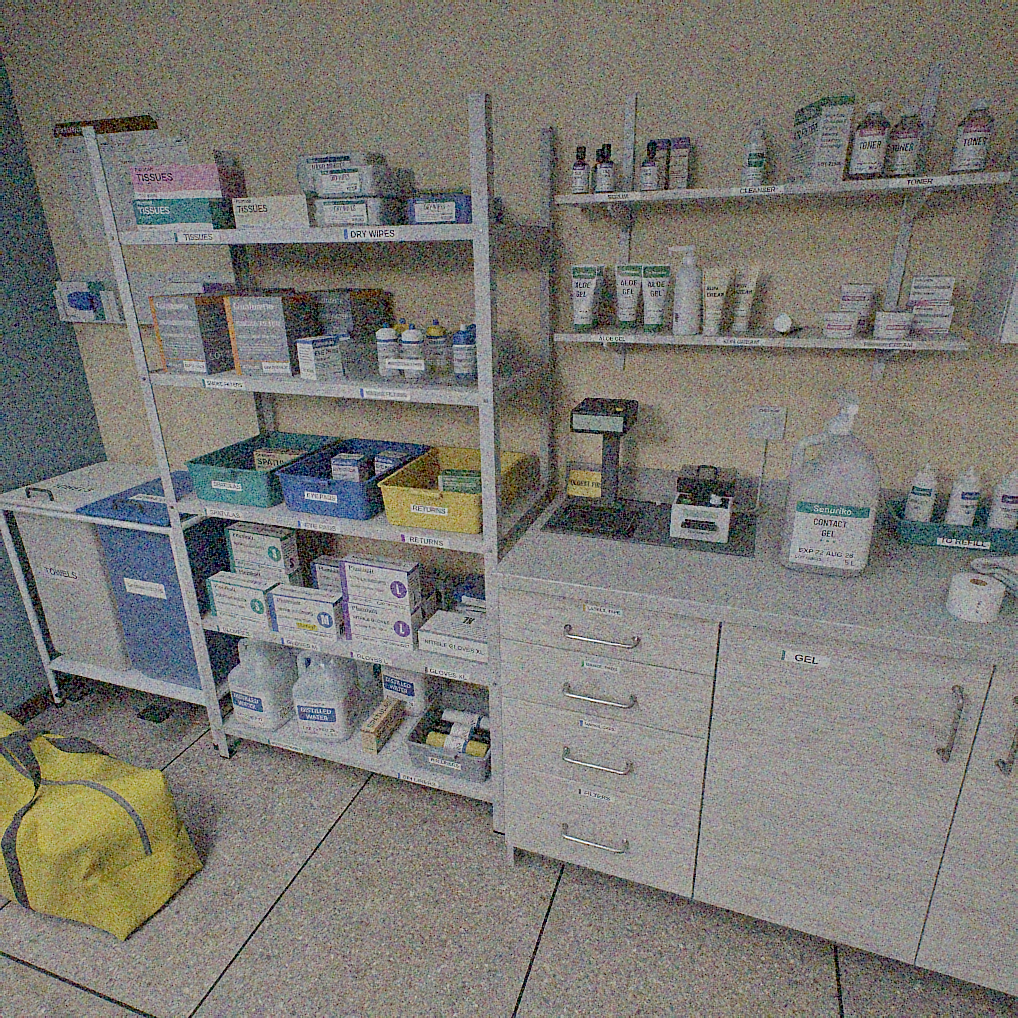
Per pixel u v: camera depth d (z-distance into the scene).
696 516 1.574
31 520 2.240
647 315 1.610
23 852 1.644
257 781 2.147
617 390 1.867
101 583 2.249
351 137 1.874
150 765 2.226
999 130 1.416
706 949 1.619
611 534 1.633
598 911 1.712
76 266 2.355
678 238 1.684
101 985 1.573
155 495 2.202
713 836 1.550
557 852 1.734
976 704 1.246
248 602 2.000
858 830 1.418
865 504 1.353
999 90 1.395
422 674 2.163
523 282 1.851
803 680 1.343
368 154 1.693
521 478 2.061
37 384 2.356
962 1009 1.496
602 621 1.451
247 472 1.815
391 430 2.158
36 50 2.113
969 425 1.615
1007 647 1.175
